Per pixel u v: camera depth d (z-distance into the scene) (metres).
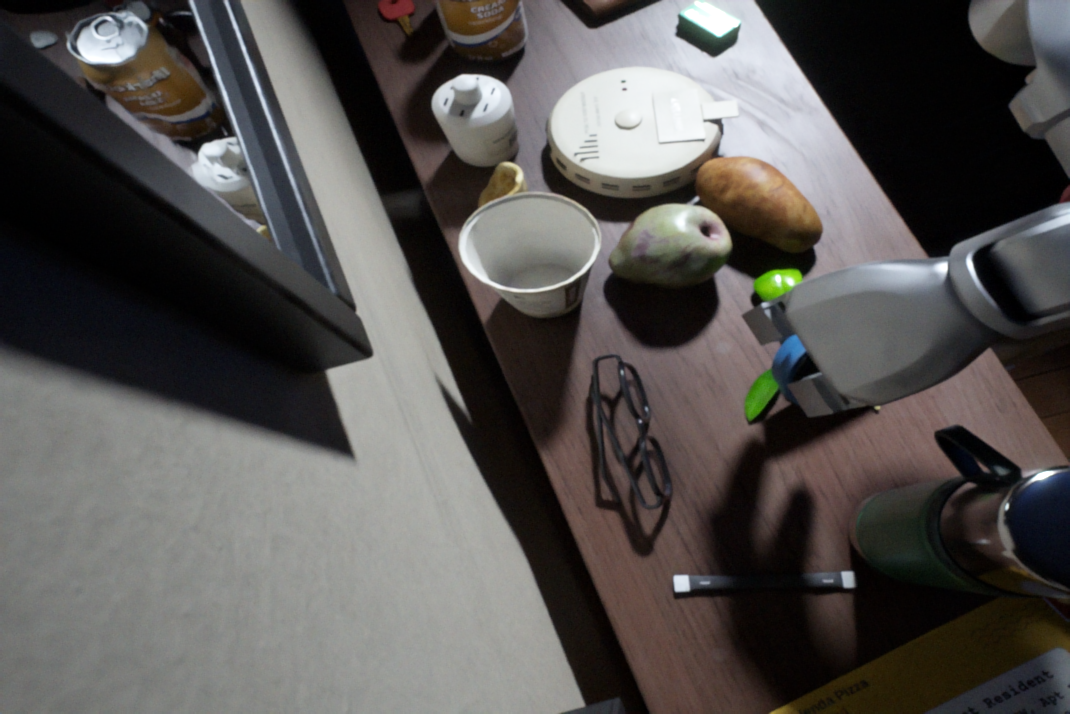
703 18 0.688
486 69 0.713
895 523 0.456
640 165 0.625
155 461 0.165
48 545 0.125
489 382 1.040
